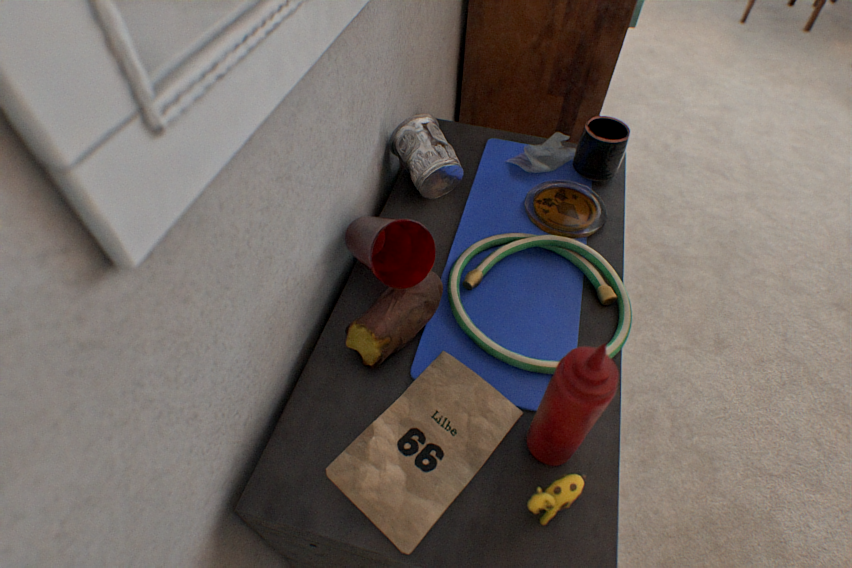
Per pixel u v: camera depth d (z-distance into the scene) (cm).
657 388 147.1
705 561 118.0
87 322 29.3
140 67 27.1
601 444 56.2
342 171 64.0
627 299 67.5
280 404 60.8
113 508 35.1
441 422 56.8
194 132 32.4
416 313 61.6
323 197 59.8
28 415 26.8
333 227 65.2
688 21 315.4
